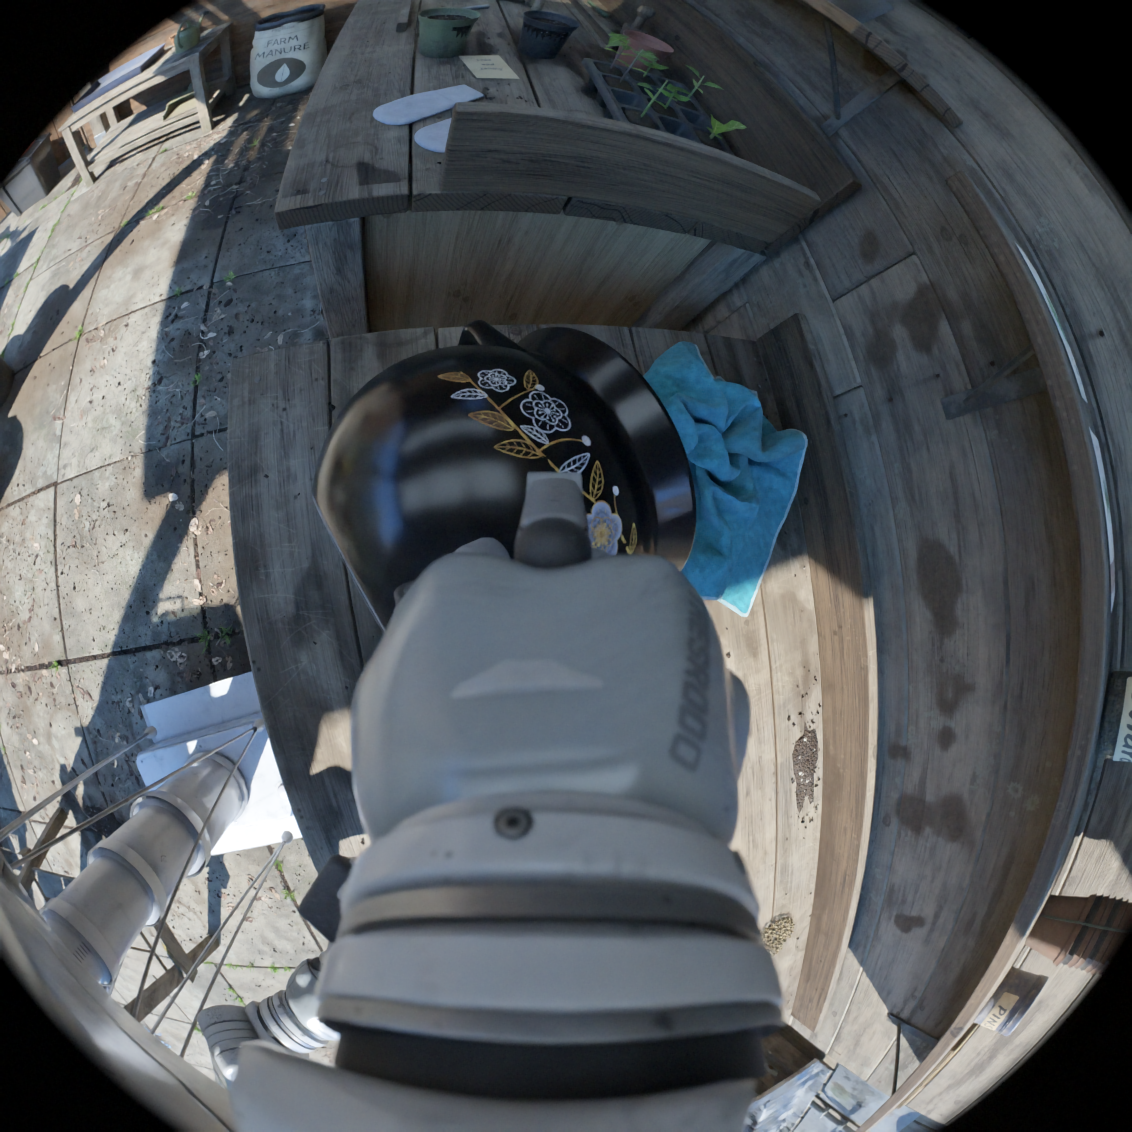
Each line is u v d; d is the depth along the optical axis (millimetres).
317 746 382
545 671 62
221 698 889
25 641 737
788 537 560
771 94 334
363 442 211
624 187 372
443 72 347
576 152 313
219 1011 163
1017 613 301
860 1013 418
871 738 484
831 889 530
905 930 394
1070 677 231
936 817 391
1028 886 140
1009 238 126
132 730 885
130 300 889
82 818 754
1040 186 111
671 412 427
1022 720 288
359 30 303
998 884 266
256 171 1016
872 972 429
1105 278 98
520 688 60
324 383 400
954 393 335
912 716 445
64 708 789
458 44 325
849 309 433
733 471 490
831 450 495
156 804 508
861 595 487
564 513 95
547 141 294
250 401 376
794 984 566
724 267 541
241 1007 183
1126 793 124
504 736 55
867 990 425
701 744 58
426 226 431
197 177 928
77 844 720
